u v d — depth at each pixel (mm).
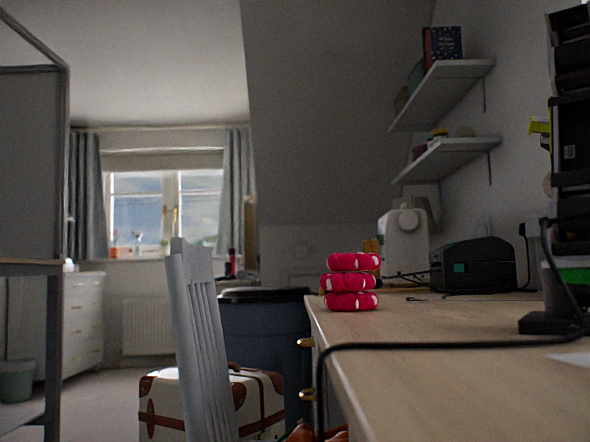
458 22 2151
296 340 2534
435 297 1317
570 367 396
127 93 3916
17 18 2732
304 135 2995
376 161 3142
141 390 1423
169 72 3534
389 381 366
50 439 2228
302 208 3403
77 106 4178
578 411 279
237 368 1422
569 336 508
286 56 2647
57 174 2418
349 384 361
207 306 1070
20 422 2075
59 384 2287
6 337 3645
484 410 286
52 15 2713
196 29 2922
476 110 1978
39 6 2619
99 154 4642
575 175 642
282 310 2497
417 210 1878
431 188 2639
